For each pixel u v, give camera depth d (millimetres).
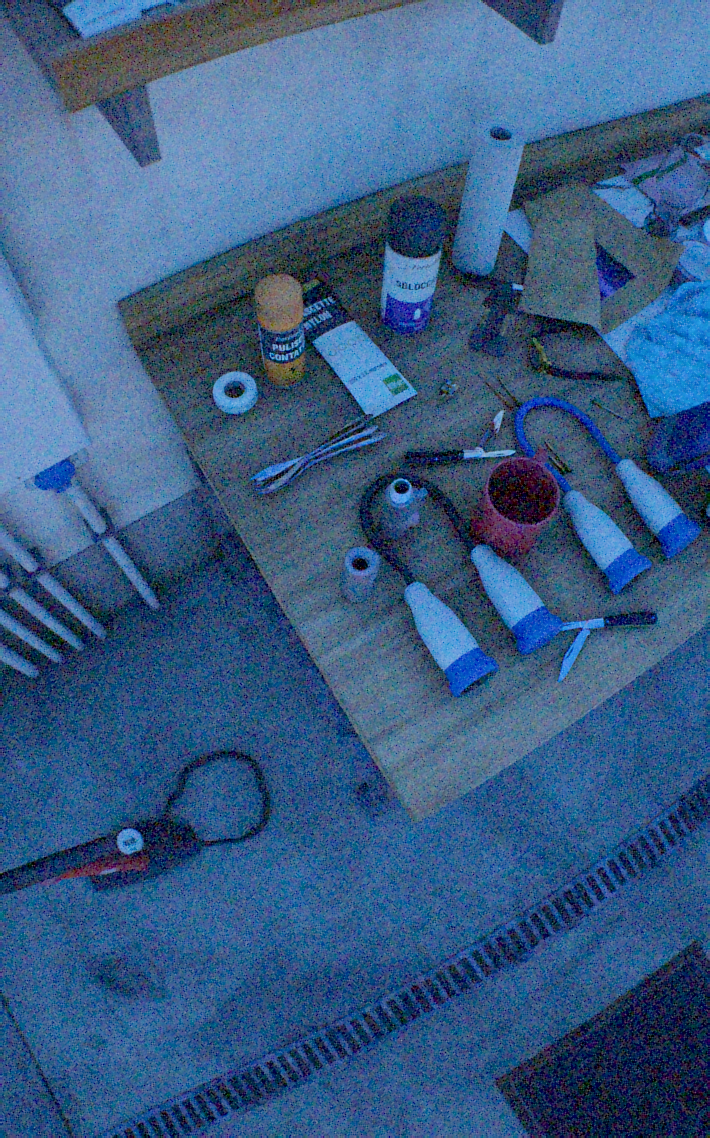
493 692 823
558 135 1032
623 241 1049
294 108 770
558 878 1534
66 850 953
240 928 1504
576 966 1461
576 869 1540
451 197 1034
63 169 684
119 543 1405
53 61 419
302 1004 1443
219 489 906
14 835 1563
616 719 1656
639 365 942
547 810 1589
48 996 1433
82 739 1644
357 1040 1410
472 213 908
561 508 898
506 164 813
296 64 710
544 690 823
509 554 862
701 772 1606
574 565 873
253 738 1649
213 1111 1348
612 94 995
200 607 1751
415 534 886
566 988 1443
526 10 642
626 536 886
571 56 880
